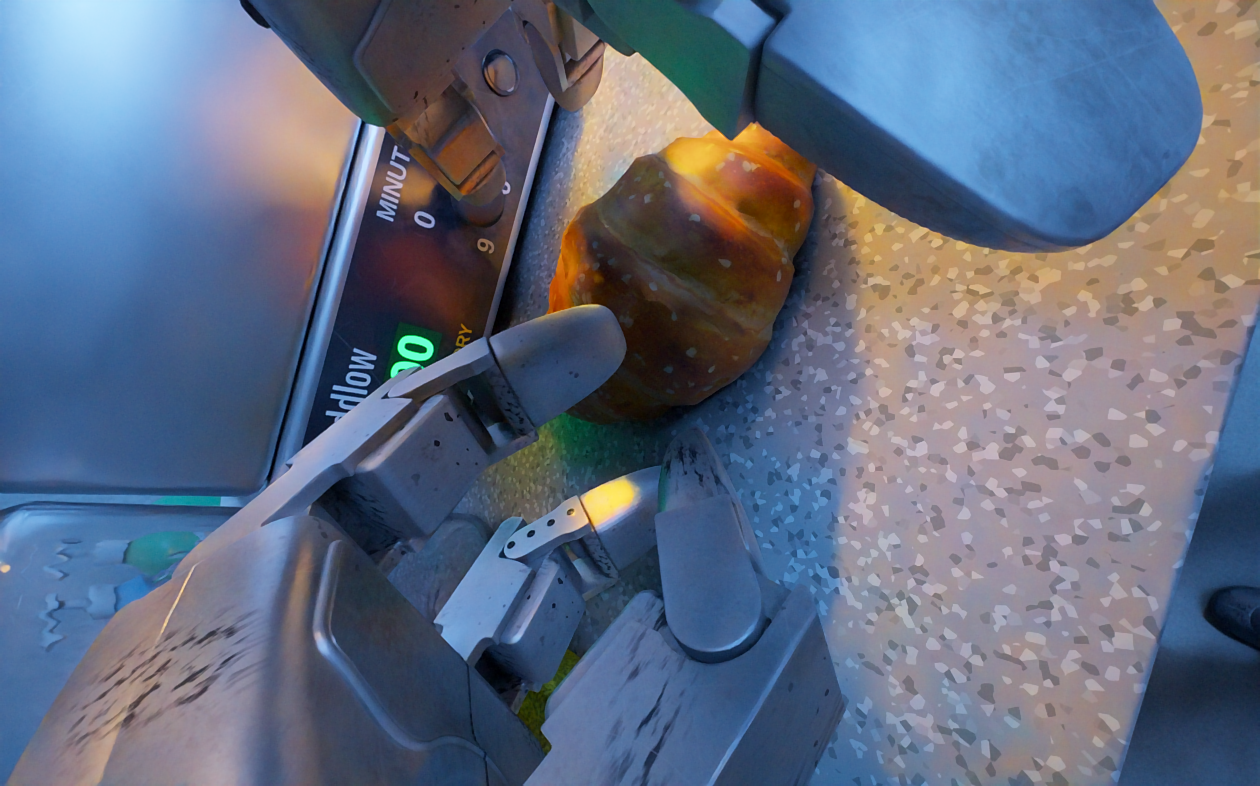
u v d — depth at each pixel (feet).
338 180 0.662
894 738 0.368
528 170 0.842
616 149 0.760
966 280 0.389
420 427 0.315
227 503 1.326
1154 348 0.309
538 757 0.335
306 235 0.647
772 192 0.426
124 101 0.517
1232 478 2.097
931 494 0.379
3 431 0.506
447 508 0.327
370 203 0.689
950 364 0.386
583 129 0.840
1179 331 0.302
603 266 0.445
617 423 0.645
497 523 0.805
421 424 0.316
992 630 0.339
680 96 0.676
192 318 0.588
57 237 0.504
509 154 0.812
